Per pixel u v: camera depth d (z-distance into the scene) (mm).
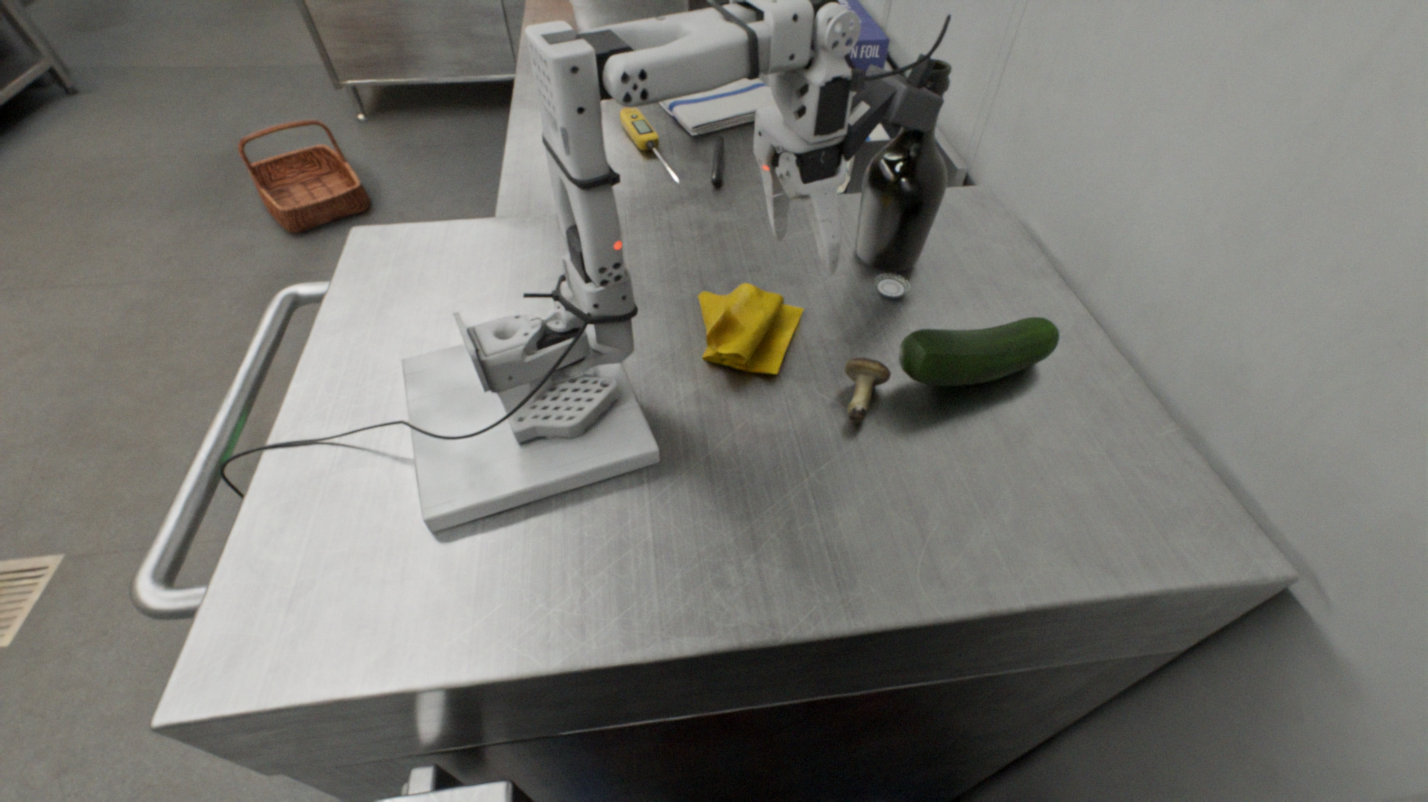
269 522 458
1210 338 548
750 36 361
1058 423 524
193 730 381
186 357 1986
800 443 508
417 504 468
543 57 336
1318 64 451
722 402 535
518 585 428
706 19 376
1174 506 473
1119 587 432
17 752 1283
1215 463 555
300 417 521
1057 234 730
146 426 1809
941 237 692
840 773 753
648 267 653
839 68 397
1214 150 529
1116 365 568
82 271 2248
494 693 404
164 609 429
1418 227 404
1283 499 500
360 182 2425
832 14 376
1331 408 460
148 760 1271
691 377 553
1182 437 516
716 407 532
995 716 636
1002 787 987
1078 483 486
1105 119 642
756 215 715
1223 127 520
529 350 457
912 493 479
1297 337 478
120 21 3681
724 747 586
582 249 414
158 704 380
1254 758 551
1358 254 436
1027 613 423
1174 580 435
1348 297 443
